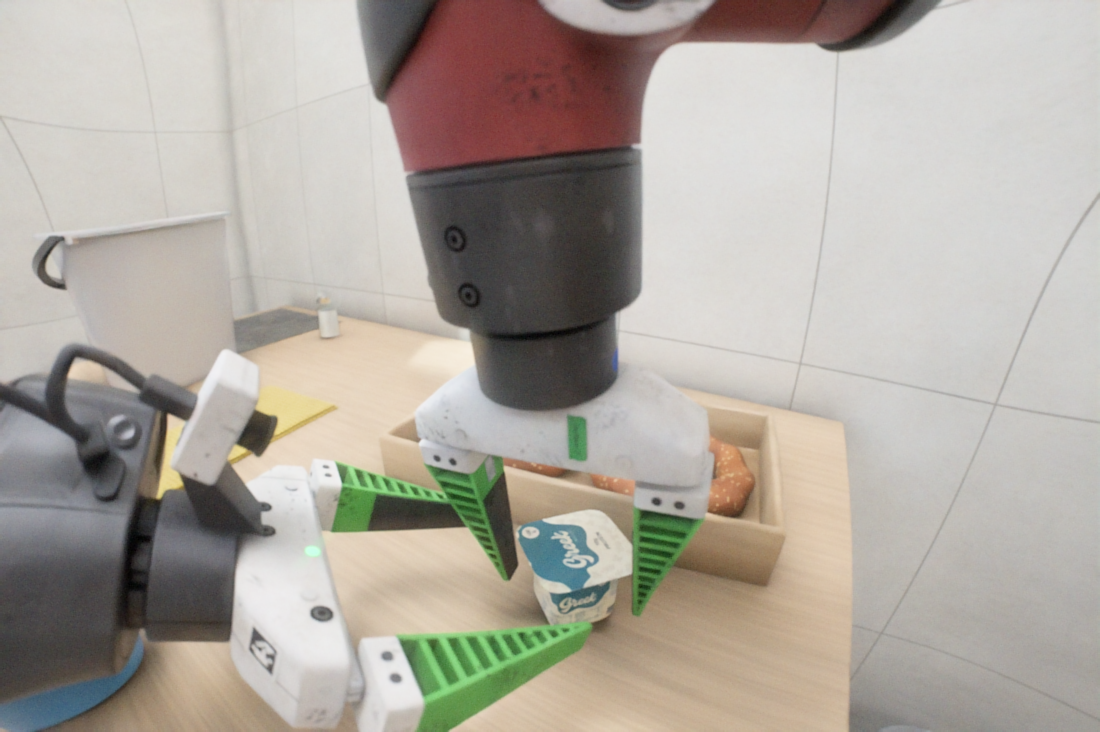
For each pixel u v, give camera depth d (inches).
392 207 31.56
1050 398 14.82
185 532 5.28
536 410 6.60
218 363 5.45
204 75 36.35
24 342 29.36
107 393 5.29
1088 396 14.23
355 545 12.90
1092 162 12.55
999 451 16.38
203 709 7.58
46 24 27.37
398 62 4.27
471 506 9.43
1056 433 15.04
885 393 18.86
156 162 35.07
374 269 34.66
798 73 16.49
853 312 18.68
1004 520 16.95
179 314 22.10
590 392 6.64
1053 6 12.12
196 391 23.09
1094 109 12.27
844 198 17.35
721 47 17.75
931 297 16.51
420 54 4.15
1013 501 16.54
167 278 20.97
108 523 4.41
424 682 5.47
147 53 31.92
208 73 36.61
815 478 15.85
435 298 6.28
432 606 10.94
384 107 28.98
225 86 38.42
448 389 7.85
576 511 12.86
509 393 6.62
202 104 37.09
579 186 4.81
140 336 20.97
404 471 15.28
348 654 4.94
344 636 5.15
